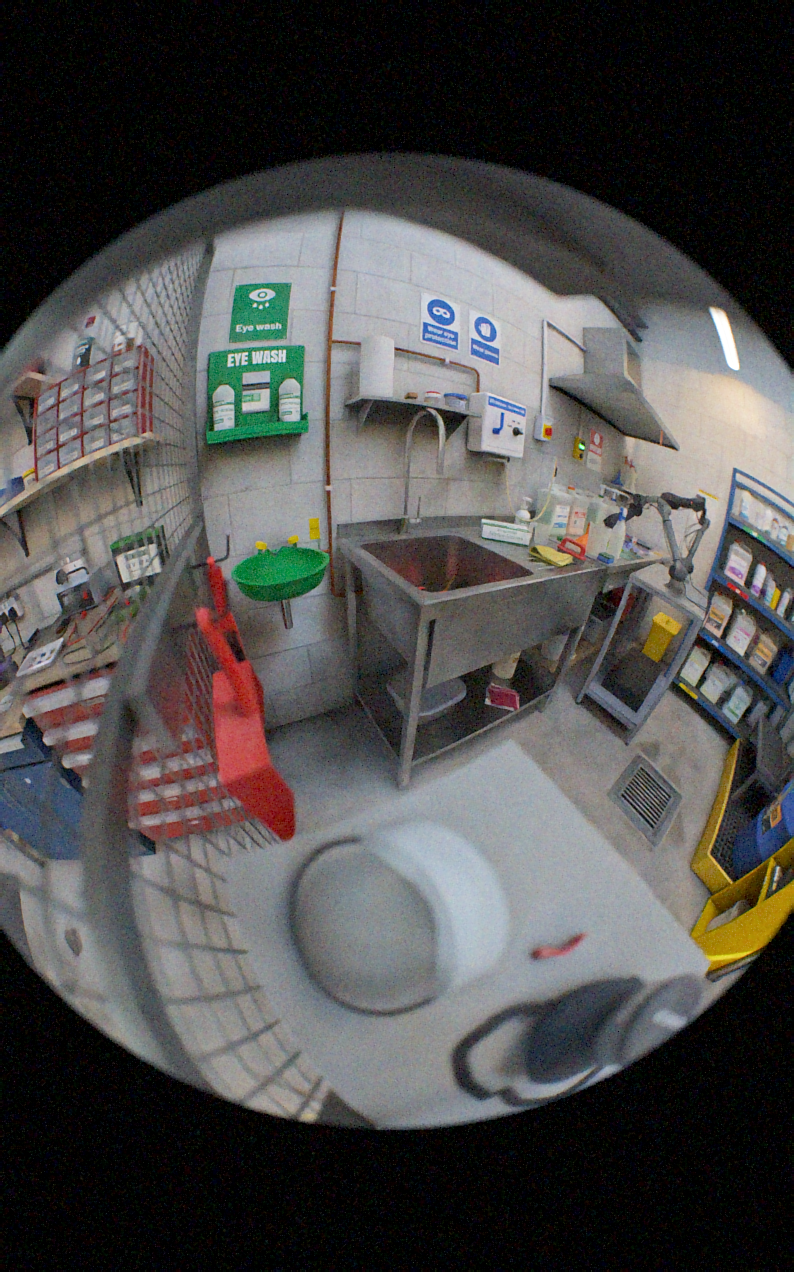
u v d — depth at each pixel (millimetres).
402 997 120
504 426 1033
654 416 861
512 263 53
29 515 414
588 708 1602
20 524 394
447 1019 98
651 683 1404
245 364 602
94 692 446
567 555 1066
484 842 247
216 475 783
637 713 1343
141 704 170
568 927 156
